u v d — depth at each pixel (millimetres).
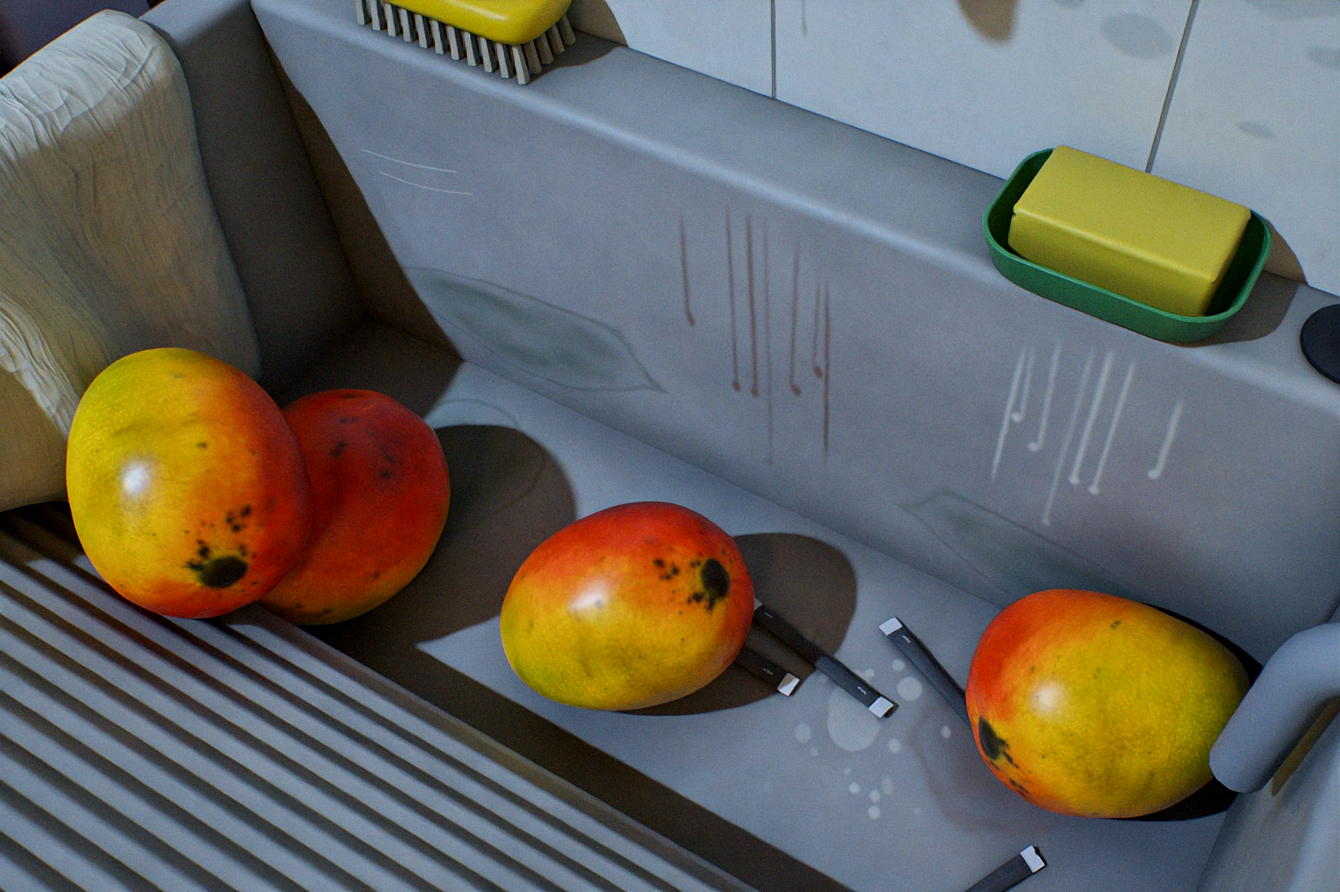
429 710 670
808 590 794
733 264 681
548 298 798
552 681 689
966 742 731
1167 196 564
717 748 731
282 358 883
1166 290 550
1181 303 551
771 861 691
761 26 647
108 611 664
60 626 642
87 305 689
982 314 612
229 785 570
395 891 541
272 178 808
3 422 671
